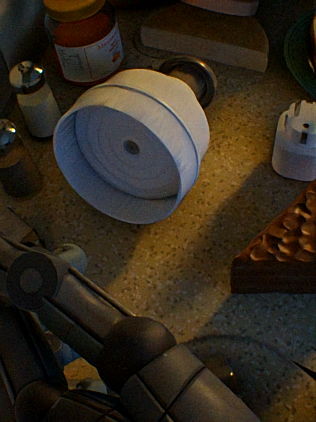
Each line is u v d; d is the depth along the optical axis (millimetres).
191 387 159
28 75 485
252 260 401
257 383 424
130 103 409
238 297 460
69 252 247
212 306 458
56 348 257
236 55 568
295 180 509
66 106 574
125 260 485
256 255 405
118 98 412
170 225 497
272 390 421
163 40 588
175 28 577
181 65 519
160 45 596
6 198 526
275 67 577
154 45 600
